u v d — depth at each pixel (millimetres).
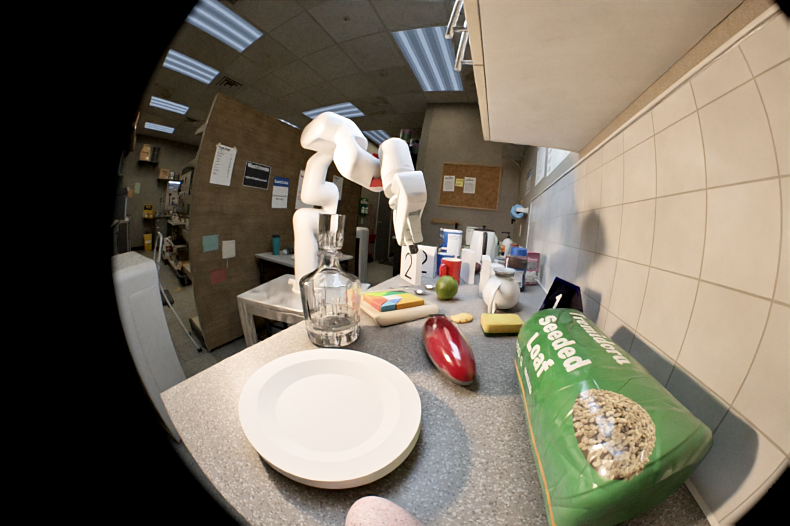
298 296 619
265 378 152
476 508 100
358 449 128
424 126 2913
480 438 192
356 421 166
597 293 438
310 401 167
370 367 254
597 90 320
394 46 1621
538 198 1295
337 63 1719
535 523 82
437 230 2988
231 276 1048
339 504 68
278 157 1452
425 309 529
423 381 285
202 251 746
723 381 104
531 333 272
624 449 75
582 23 179
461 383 271
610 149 418
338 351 265
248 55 927
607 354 177
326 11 909
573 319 269
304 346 285
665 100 220
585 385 143
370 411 188
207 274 791
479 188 2920
